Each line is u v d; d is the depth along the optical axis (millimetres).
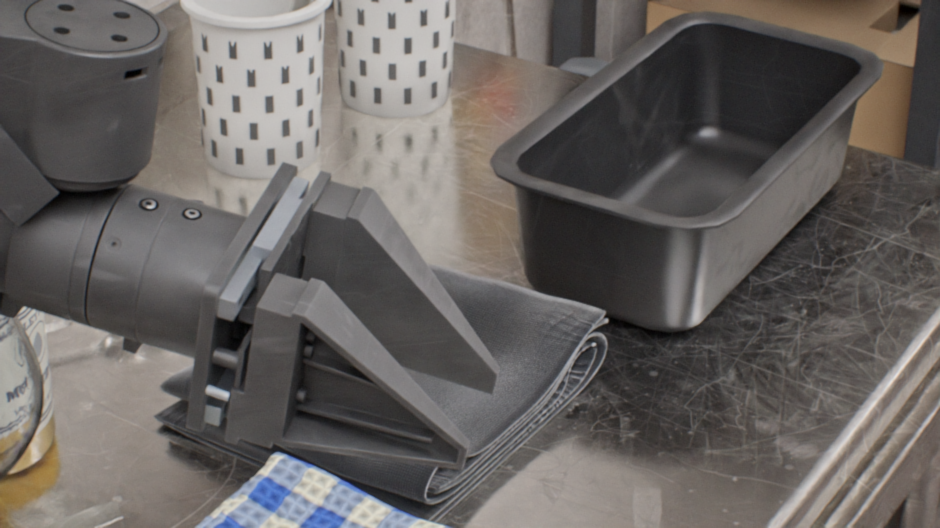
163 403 1345
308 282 838
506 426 1288
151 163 1628
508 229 1545
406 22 1654
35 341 1252
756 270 1497
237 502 1200
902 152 2246
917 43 2093
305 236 885
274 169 1603
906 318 1443
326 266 893
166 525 1235
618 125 1553
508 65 1786
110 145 838
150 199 869
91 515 1213
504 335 1365
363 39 1667
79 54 815
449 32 1689
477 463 1266
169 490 1265
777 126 1632
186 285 851
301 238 878
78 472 1279
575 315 1358
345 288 896
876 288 1477
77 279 857
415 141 1664
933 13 2069
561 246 1421
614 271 1407
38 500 1253
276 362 831
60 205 861
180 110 1708
